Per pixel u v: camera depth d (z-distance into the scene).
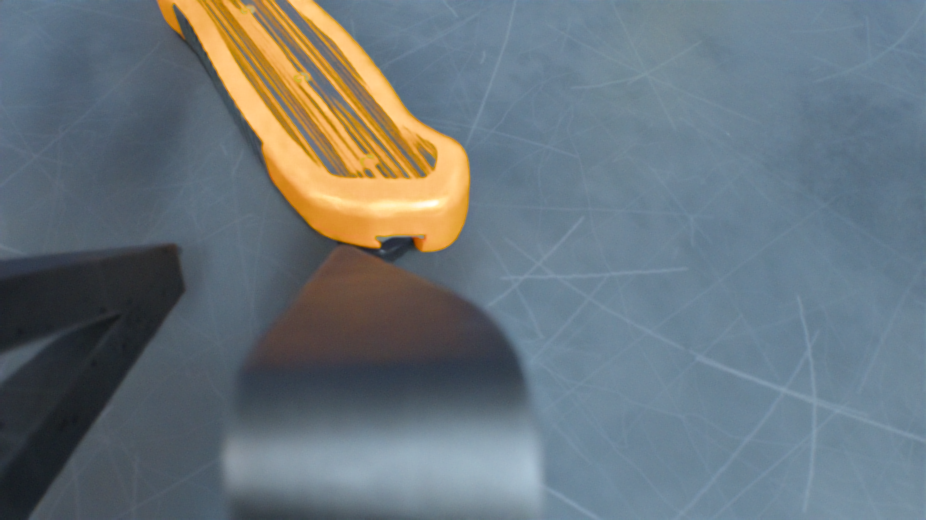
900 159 0.206
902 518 0.146
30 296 0.078
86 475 0.140
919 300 0.178
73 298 0.086
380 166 0.153
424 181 0.151
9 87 0.199
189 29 0.191
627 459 0.150
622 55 0.224
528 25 0.230
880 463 0.153
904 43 0.238
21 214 0.175
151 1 0.224
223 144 0.192
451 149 0.158
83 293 0.088
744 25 0.238
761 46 0.232
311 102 0.166
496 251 0.178
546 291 0.172
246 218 0.179
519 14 0.233
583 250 0.180
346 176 0.151
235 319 0.162
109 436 0.145
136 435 0.146
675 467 0.150
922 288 0.180
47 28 0.214
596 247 0.181
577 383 0.159
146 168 0.186
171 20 0.205
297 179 0.152
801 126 0.211
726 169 0.199
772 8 0.244
